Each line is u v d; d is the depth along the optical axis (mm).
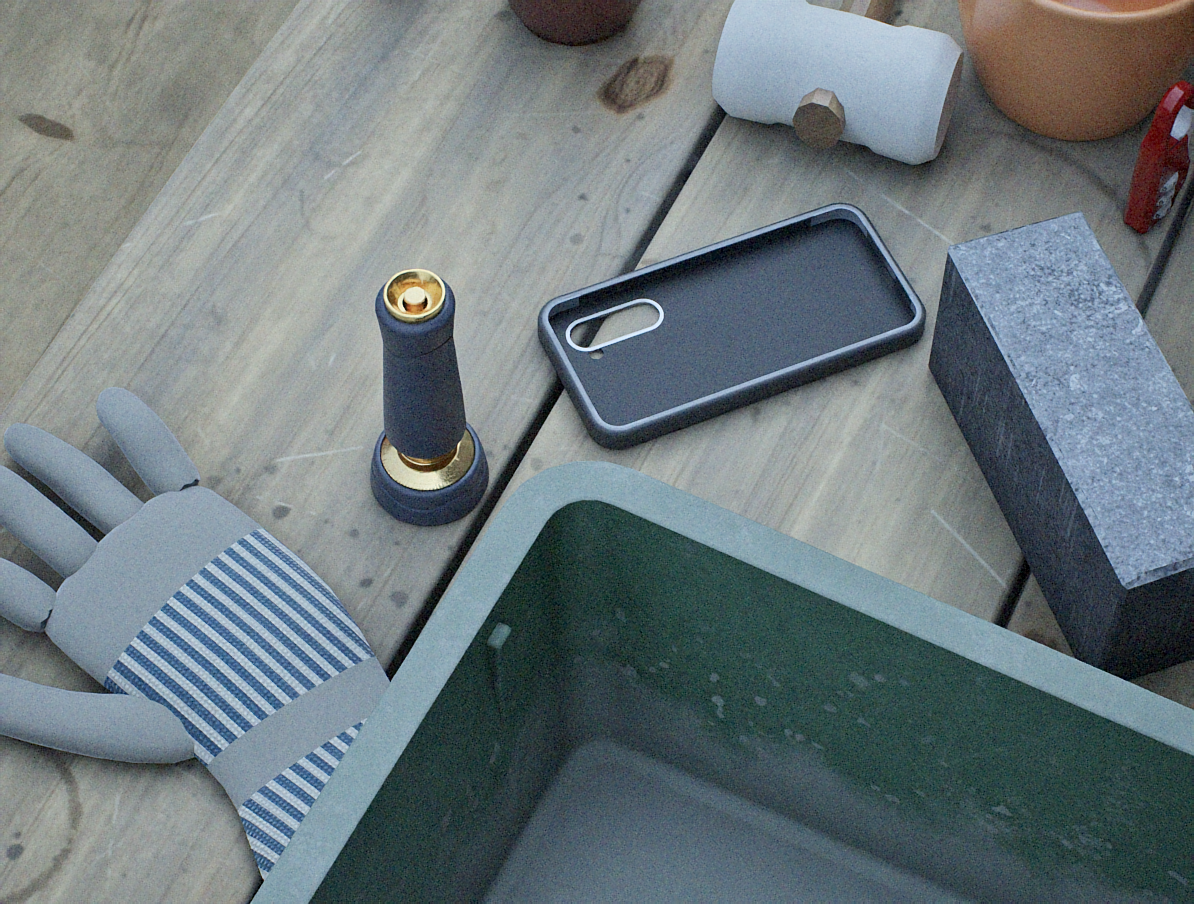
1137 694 888
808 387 1140
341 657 1049
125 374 1142
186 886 1011
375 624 1075
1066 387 1043
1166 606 1020
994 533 1101
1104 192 1201
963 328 1089
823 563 916
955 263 1077
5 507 1072
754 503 1108
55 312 2156
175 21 2331
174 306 1162
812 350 1148
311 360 1146
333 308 1161
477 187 1199
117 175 2235
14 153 2248
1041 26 1138
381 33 1250
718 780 1023
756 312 1159
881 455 1122
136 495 1108
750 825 1021
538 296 1166
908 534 1101
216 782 1036
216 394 1136
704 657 969
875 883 1008
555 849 1015
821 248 1179
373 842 880
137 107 2276
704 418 1128
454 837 949
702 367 1143
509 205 1193
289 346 1150
